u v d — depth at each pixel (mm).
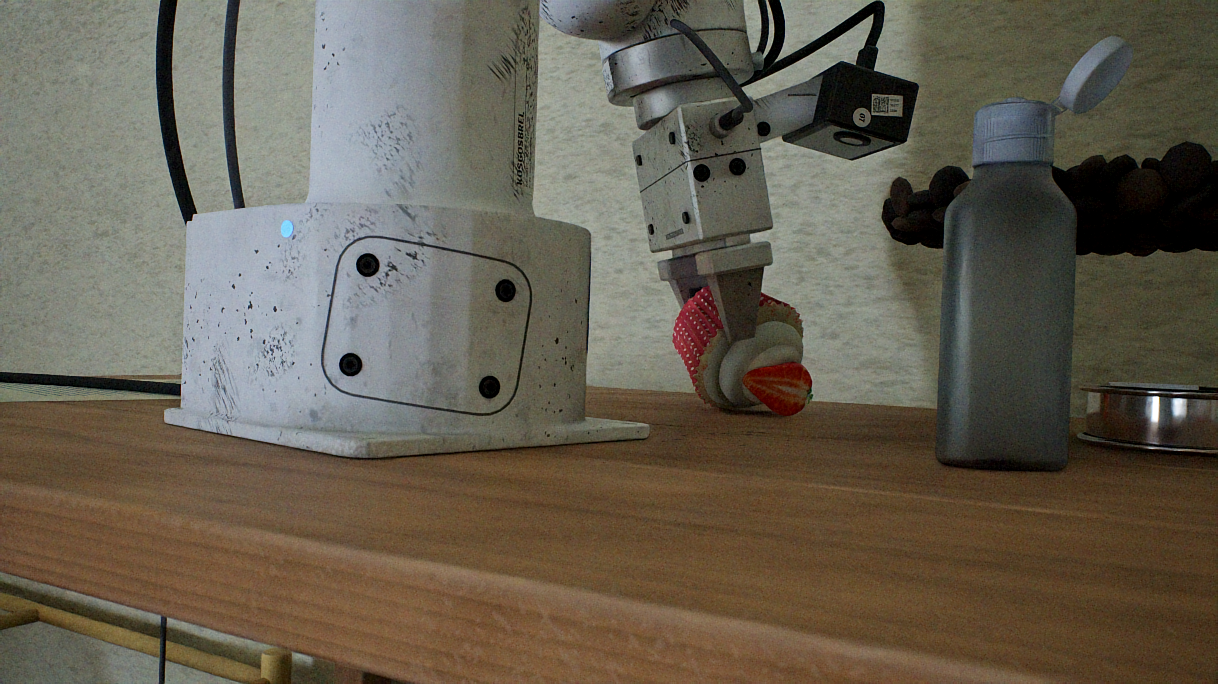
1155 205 339
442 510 207
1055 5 631
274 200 995
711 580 154
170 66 378
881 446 378
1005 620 137
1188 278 592
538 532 187
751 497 240
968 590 154
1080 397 621
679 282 568
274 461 274
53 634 1179
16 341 1227
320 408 312
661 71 495
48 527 212
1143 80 605
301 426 313
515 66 349
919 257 672
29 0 1221
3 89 1248
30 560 215
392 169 330
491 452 313
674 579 154
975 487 272
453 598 155
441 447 302
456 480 250
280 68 993
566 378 344
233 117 393
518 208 352
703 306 539
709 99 510
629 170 788
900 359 678
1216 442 383
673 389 765
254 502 209
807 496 245
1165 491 278
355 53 334
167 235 1080
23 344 1219
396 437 296
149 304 1094
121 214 1122
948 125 664
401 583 161
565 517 204
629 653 139
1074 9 625
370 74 332
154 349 1089
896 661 121
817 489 258
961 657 120
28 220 1217
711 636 133
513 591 150
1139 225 372
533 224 327
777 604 142
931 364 667
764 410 565
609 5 469
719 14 498
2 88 1250
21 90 1228
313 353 312
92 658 1140
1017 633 131
